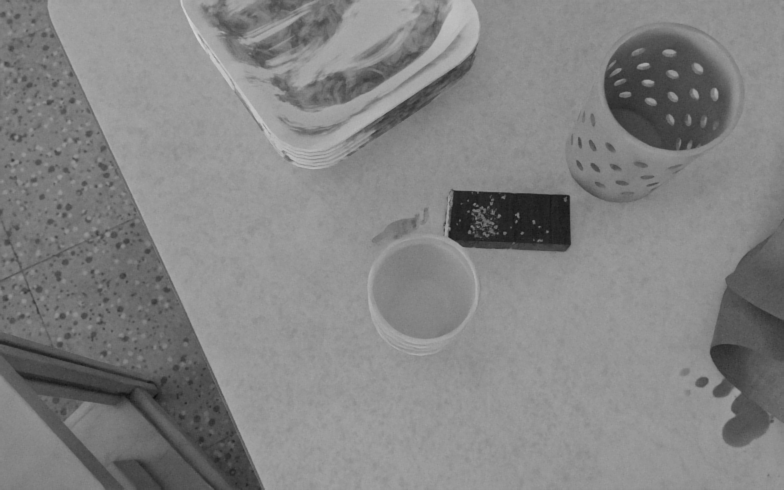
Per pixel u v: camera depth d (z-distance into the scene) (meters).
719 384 0.652
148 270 1.323
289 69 0.669
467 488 0.629
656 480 0.633
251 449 0.635
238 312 0.663
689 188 0.696
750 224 0.688
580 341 0.660
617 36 0.733
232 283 0.669
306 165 0.653
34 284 1.315
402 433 0.639
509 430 0.641
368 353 0.655
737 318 0.638
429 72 0.634
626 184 0.642
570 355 0.657
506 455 0.636
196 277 0.670
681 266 0.678
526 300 0.668
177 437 1.121
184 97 0.712
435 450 0.636
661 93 0.666
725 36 0.734
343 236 0.681
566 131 0.708
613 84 0.663
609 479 0.633
